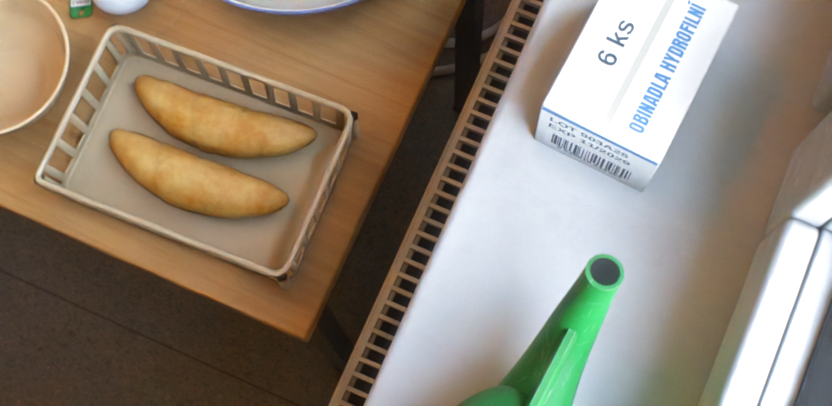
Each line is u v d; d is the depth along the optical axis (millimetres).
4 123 1060
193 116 1028
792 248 617
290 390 1756
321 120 1061
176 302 1796
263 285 1034
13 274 1816
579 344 631
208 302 1794
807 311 608
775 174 730
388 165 1072
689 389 699
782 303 610
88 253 1820
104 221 1053
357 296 1789
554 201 731
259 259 1037
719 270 716
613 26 688
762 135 737
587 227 726
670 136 670
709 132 738
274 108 1072
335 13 1096
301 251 1036
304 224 985
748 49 751
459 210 731
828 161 572
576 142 705
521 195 732
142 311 1794
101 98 1072
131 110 1076
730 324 659
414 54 1083
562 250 723
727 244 720
